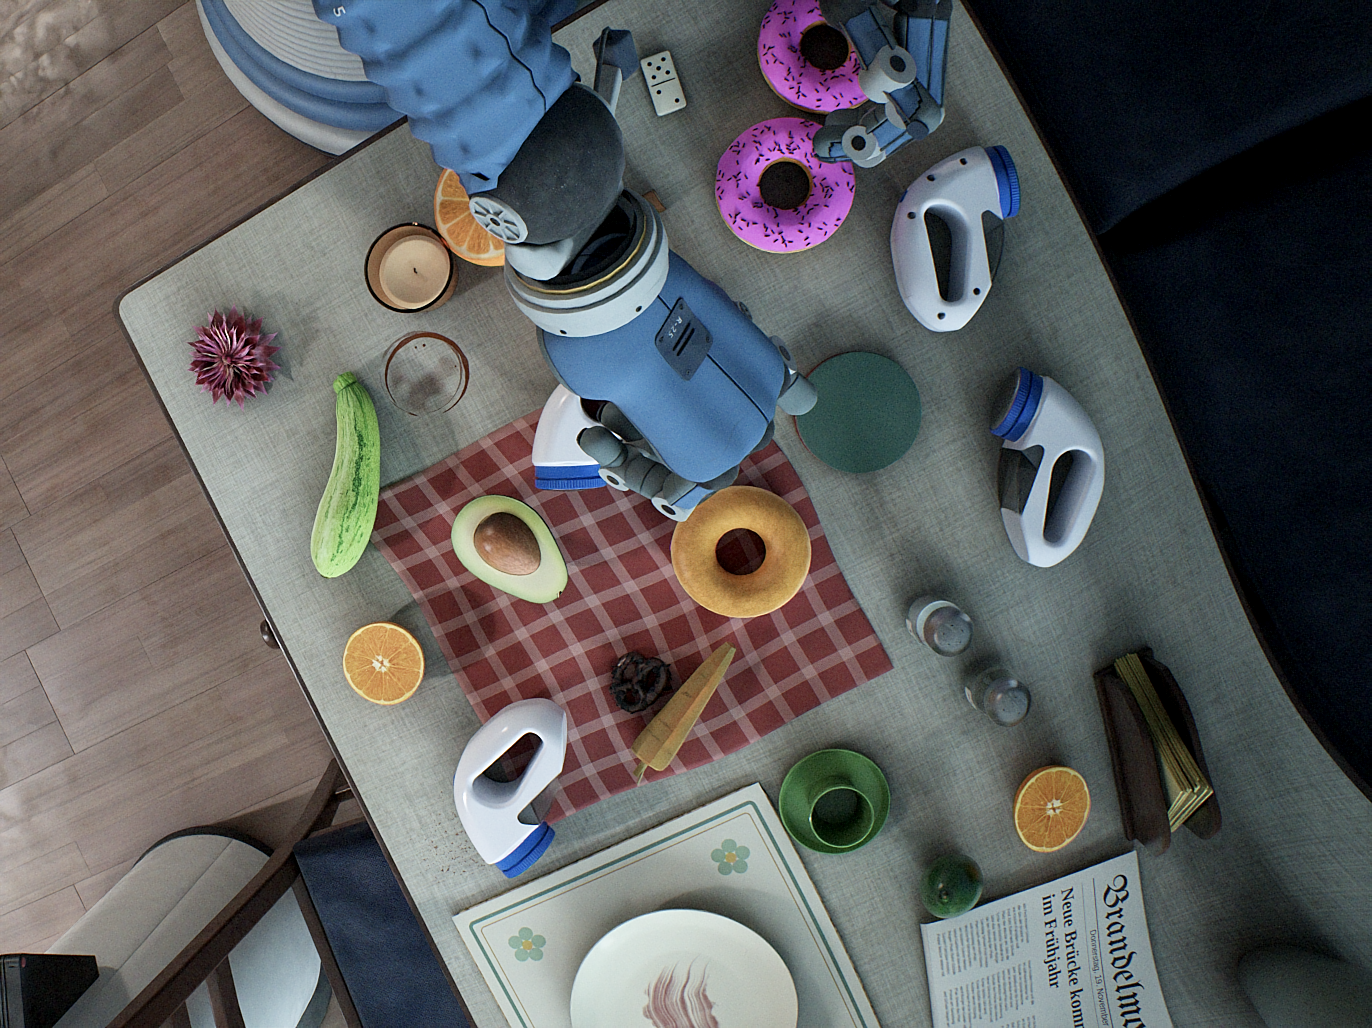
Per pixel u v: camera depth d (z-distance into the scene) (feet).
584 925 3.363
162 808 6.405
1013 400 2.799
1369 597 3.476
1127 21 3.573
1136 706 2.658
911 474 3.046
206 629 6.263
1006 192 2.766
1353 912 2.749
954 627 2.779
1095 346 2.870
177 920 5.299
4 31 6.384
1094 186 3.731
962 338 2.984
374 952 4.513
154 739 6.393
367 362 3.456
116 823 6.493
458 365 3.379
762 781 3.207
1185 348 3.622
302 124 5.529
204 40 6.055
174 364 3.635
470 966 3.482
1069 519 2.776
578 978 3.314
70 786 6.562
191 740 6.330
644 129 3.190
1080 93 3.659
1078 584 2.922
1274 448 3.528
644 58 3.153
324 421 3.506
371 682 3.411
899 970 3.115
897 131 2.581
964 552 3.016
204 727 6.303
